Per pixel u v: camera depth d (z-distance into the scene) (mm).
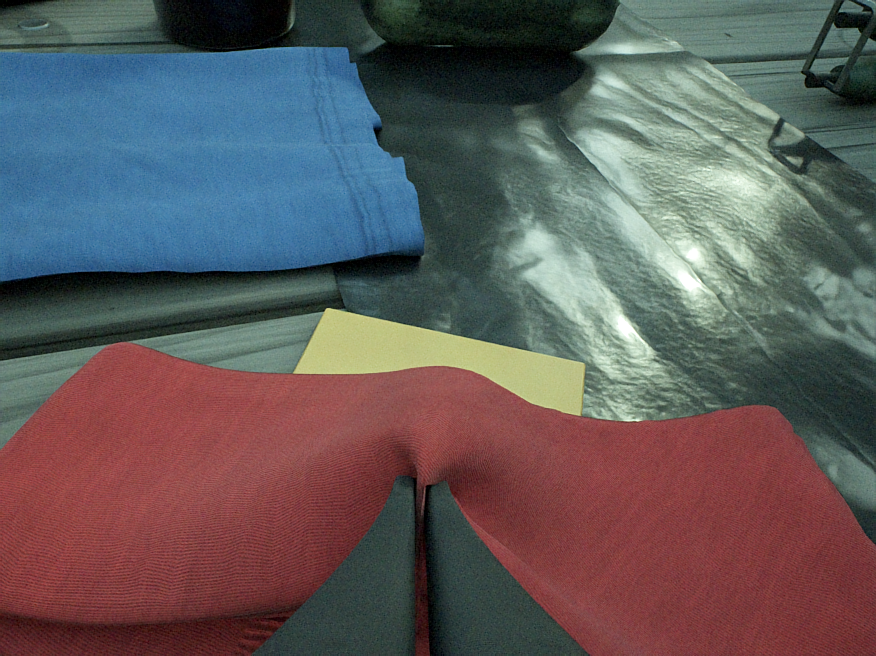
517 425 148
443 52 369
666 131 324
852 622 134
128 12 374
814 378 206
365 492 123
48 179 229
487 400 148
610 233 255
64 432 158
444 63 359
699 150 313
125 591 128
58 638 131
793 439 169
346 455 126
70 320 198
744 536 153
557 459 155
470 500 129
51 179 230
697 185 288
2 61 280
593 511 155
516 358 197
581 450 165
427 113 314
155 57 301
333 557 121
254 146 256
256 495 132
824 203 287
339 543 121
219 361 191
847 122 354
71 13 366
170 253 207
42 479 148
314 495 125
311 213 226
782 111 357
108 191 229
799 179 301
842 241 266
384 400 149
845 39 455
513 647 57
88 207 220
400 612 63
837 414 196
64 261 197
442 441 119
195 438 163
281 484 131
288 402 170
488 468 131
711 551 152
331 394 169
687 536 155
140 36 352
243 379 181
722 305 229
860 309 235
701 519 157
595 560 146
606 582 143
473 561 77
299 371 185
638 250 248
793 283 242
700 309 226
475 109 322
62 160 236
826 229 272
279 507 127
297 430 155
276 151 254
